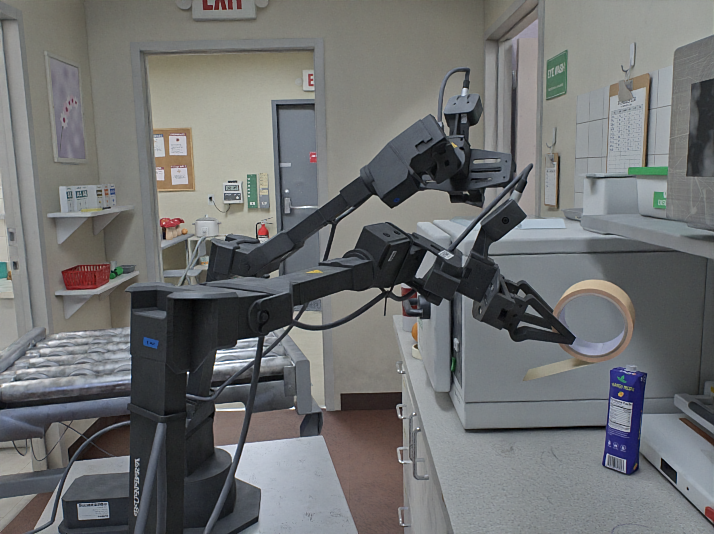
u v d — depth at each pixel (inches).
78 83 126.93
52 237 115.09
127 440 131.72
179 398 18.52
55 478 75.28
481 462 41.52
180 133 262.26
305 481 43.13
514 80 131.28
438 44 133.26
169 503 18.49
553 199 88.18
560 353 45.07
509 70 130.96
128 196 137.63
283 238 34.16
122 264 139.90
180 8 131.76
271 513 39.20
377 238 26.22
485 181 35.52
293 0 131.69
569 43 81.81
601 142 72.03
